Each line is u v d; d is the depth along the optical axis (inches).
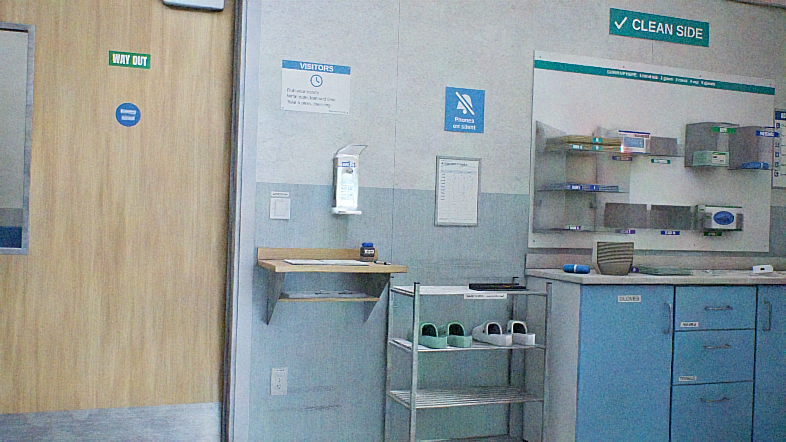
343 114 132.94
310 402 131.79
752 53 165.18
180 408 128.10
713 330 139.86
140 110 125.18
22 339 119.55
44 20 119.96
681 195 158.47
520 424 146.42
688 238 159.28
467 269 141.96
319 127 131.60
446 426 140.94
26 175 119.29
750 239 165.17
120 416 124.78
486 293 129.25
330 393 133.03
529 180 146.14
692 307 137.78
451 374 141.13
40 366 120.52
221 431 130.59
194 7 127.51
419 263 138.54
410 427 124.70
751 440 143.65
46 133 120.30
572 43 149.20
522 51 145.33
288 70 129.42
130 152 124.74
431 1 138.58
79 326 122.43
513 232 145.25
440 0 139.20
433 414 139.98
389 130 136.12
